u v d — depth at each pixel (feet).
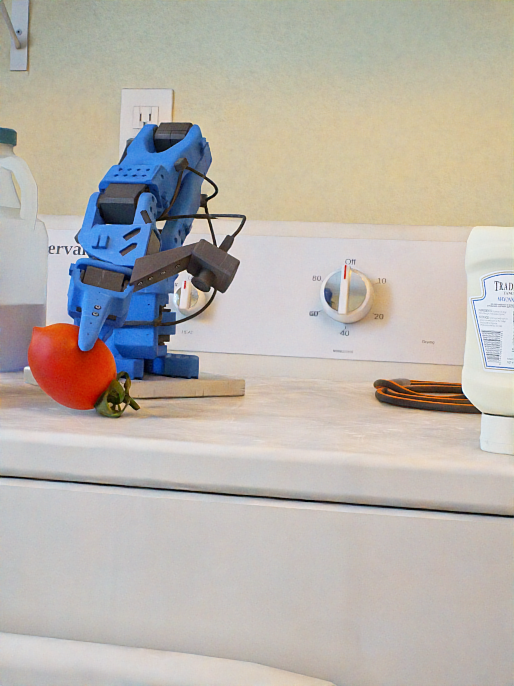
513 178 4.630
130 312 3.246
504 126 4.628
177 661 2.392
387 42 4.710
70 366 2.758
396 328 4.116
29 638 2.499
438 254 4.149
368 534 2.379
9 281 3.860
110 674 2.382
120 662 2.397
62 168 5.027
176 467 2.452
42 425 2.627
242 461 2.421
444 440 2.637
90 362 2.775
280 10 4.796
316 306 4.192
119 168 3.202
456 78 4.659
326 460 2.387
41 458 2.515
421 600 2.362
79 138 5.004
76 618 2.522
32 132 5.048
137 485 2.484
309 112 4.790
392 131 4.722
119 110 4.961
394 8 4.698
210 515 2.448
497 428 2.456
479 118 4.647
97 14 4.962
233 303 4.255
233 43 4.844
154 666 2.382
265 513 2.423
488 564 2.331
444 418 3.069
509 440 2.444
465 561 2.340
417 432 2.760
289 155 4.816
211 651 2.461
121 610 2.500
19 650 2.445
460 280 4.112
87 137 4.997
